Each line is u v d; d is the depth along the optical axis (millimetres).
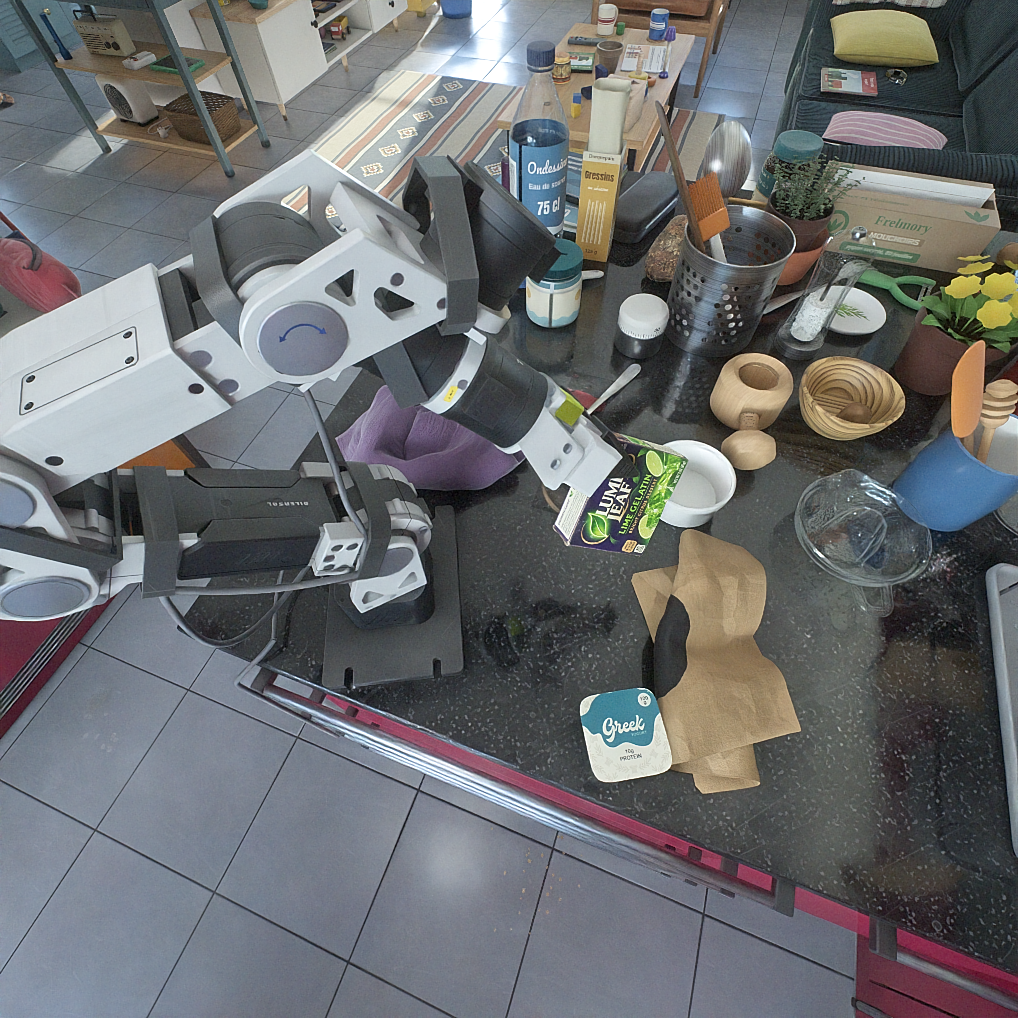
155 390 220
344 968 1079
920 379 638
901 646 491
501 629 508
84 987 1071
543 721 463
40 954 1100
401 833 1201
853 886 397
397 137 2929
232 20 2657
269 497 352
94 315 230
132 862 1182
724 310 633
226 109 2664
